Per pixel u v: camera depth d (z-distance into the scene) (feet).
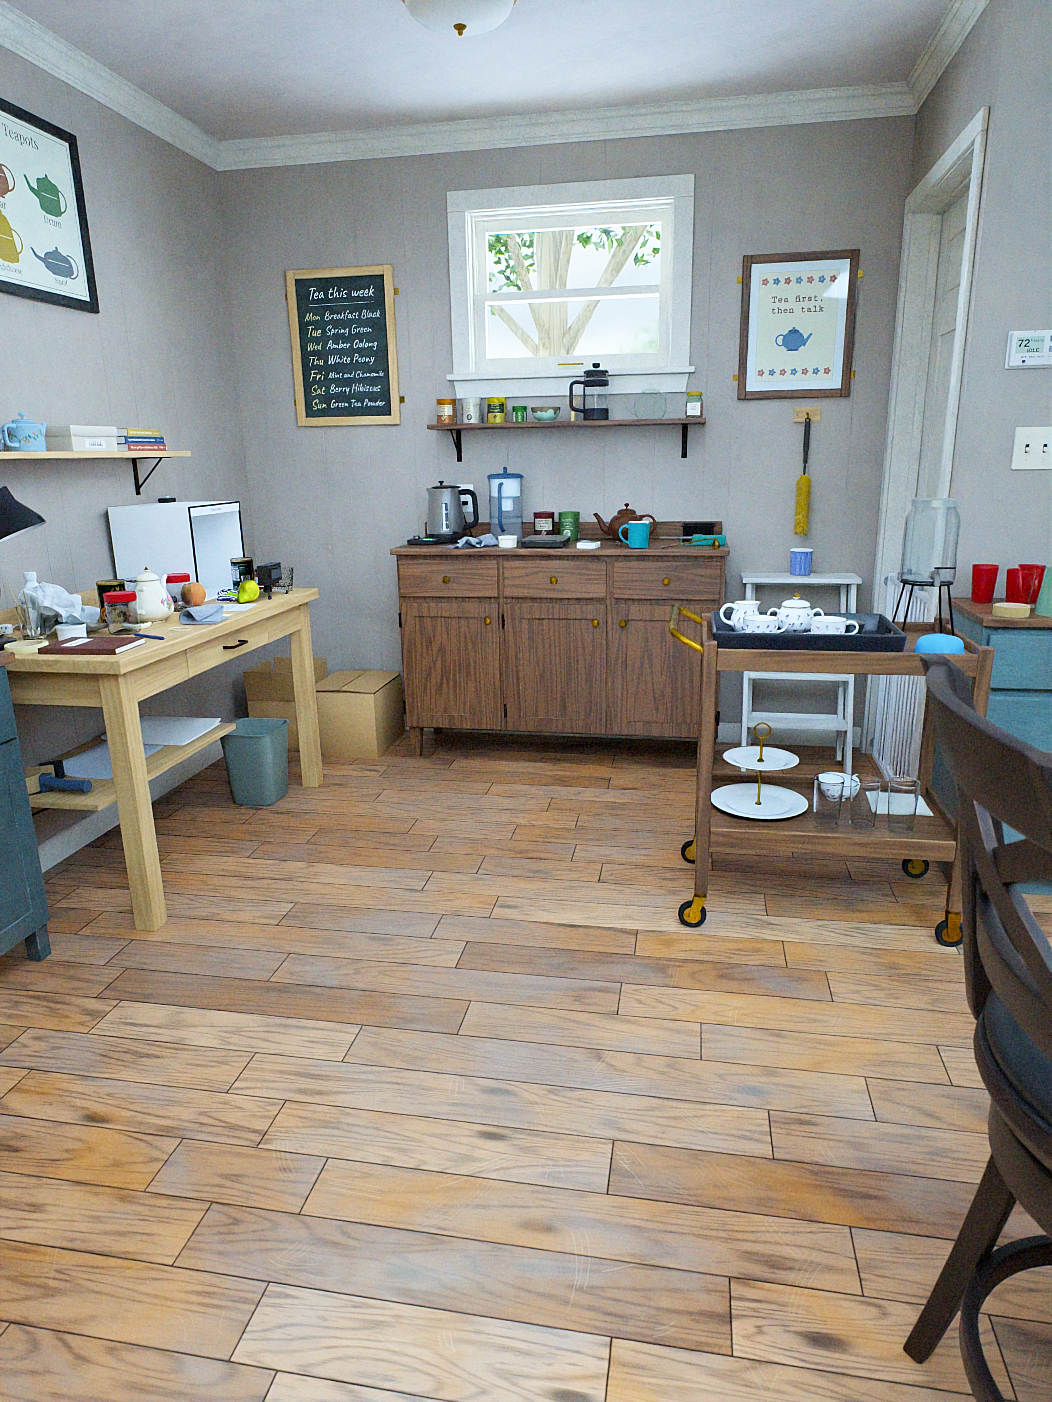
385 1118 5.617
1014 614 7.527
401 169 11.543
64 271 9.097
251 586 9.793
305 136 11.500
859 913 7.982
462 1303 4.385
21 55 8.473
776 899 8.256
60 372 9.143
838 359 11.160
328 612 13.344
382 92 10.214
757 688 12.471
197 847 9.584
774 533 11.885
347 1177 5.164
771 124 10.649
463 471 12.423
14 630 8.485
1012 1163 2.980
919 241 10.448
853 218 10.765
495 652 11.546
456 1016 6.623
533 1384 3.997
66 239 9.111
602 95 10.415
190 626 8.526
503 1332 4.236
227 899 8.442
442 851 9.379
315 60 9.358
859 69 9.826
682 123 10.791
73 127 9.218
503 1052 6.217
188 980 7.143
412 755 12.393
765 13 8.523
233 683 12.806
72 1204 5.010
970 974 3.490
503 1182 5.108
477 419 11.841
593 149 11.079
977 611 7.839
